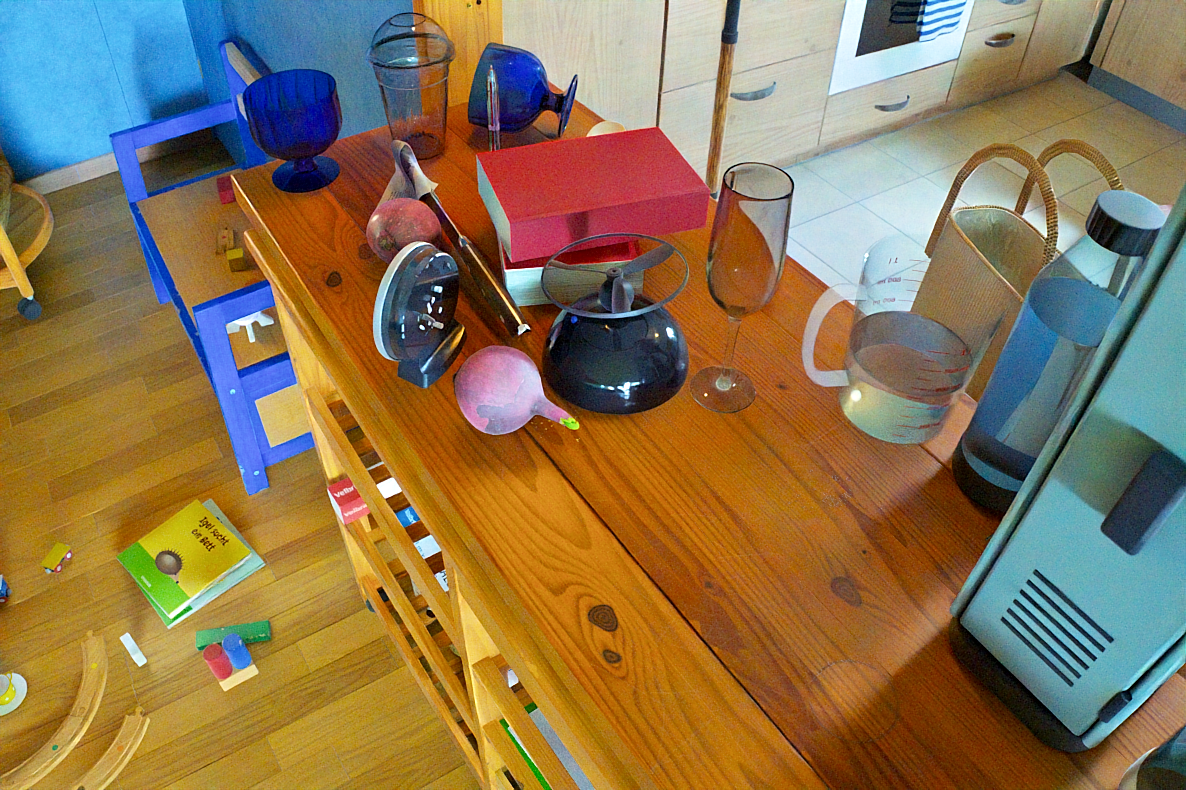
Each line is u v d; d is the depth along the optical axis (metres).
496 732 1.054
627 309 0.712
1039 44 2.917
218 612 1.573
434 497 0.747
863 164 2.714
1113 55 3.047
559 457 0.739
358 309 0.864
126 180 1.930
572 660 0.610
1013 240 1.062
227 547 1.647
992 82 2.896
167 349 2.061
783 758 0.561
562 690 0.652
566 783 0.855
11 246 2.003
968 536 0.688
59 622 1.541
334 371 0.884
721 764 0.558
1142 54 2.953
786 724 0.578
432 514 0.763
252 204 0.993
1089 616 0.489
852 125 2.607
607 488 0.717
